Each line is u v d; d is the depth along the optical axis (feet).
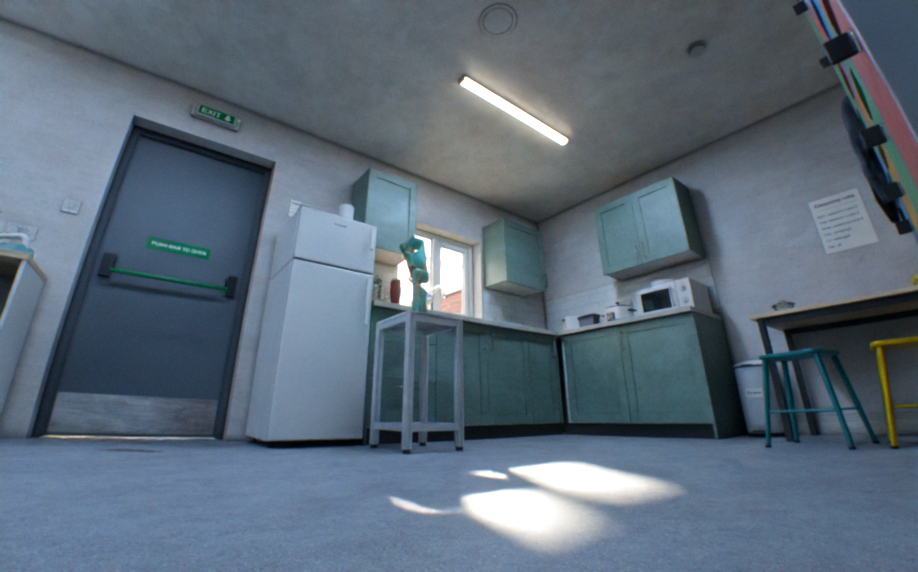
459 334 7.612
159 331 8.291
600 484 3.601
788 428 7.110
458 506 2.814
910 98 1.262
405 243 10.063
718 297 10.606
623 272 12.355
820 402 8.388
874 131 2.122
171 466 4.288
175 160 9.473
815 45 8.283
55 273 7.007
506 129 11.209
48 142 7.465
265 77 9.346
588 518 2.453
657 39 8.349
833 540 1.798
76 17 7.576
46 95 7.638
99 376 7.435
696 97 9.924
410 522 2.390
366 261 8.896
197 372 8.508
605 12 7.788
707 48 8.516
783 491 2.968
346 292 8.379
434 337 9.601
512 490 3.390
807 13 4.250
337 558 1.764
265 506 2.692
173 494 2.913
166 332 8.366
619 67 9.094
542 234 16.418
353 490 3.346
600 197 14.492
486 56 8.854
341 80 9.489
